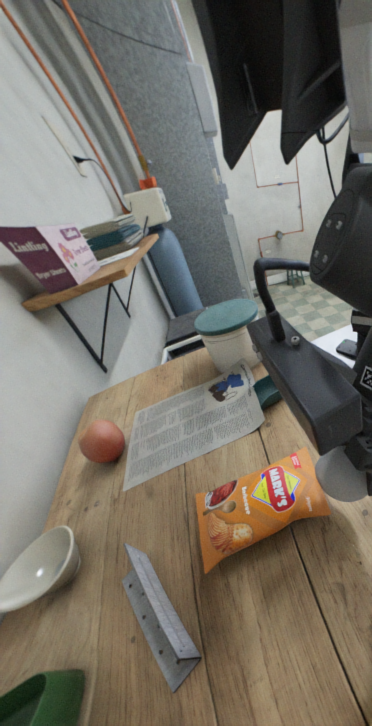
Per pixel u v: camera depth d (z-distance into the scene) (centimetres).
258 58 13.6
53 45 94.9
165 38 91.2
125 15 85.7
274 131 227.2
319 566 28.6
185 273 137.3
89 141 81.3
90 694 19.2
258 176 251.2
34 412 35.9
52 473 36.5
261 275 12.0
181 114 105.9
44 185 54.9
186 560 28.8
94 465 38.1
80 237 45.9
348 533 31.1
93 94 115.9
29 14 87.8
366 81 23.2
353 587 27.1
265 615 25.3
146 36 89.1
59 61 93.3
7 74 60.4
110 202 93.9
